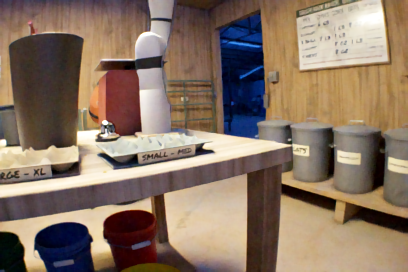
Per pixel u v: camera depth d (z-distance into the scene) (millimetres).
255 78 18604
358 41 1759
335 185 1748
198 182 416
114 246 928
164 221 1247
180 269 1013
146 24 3081
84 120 2296
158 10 757
